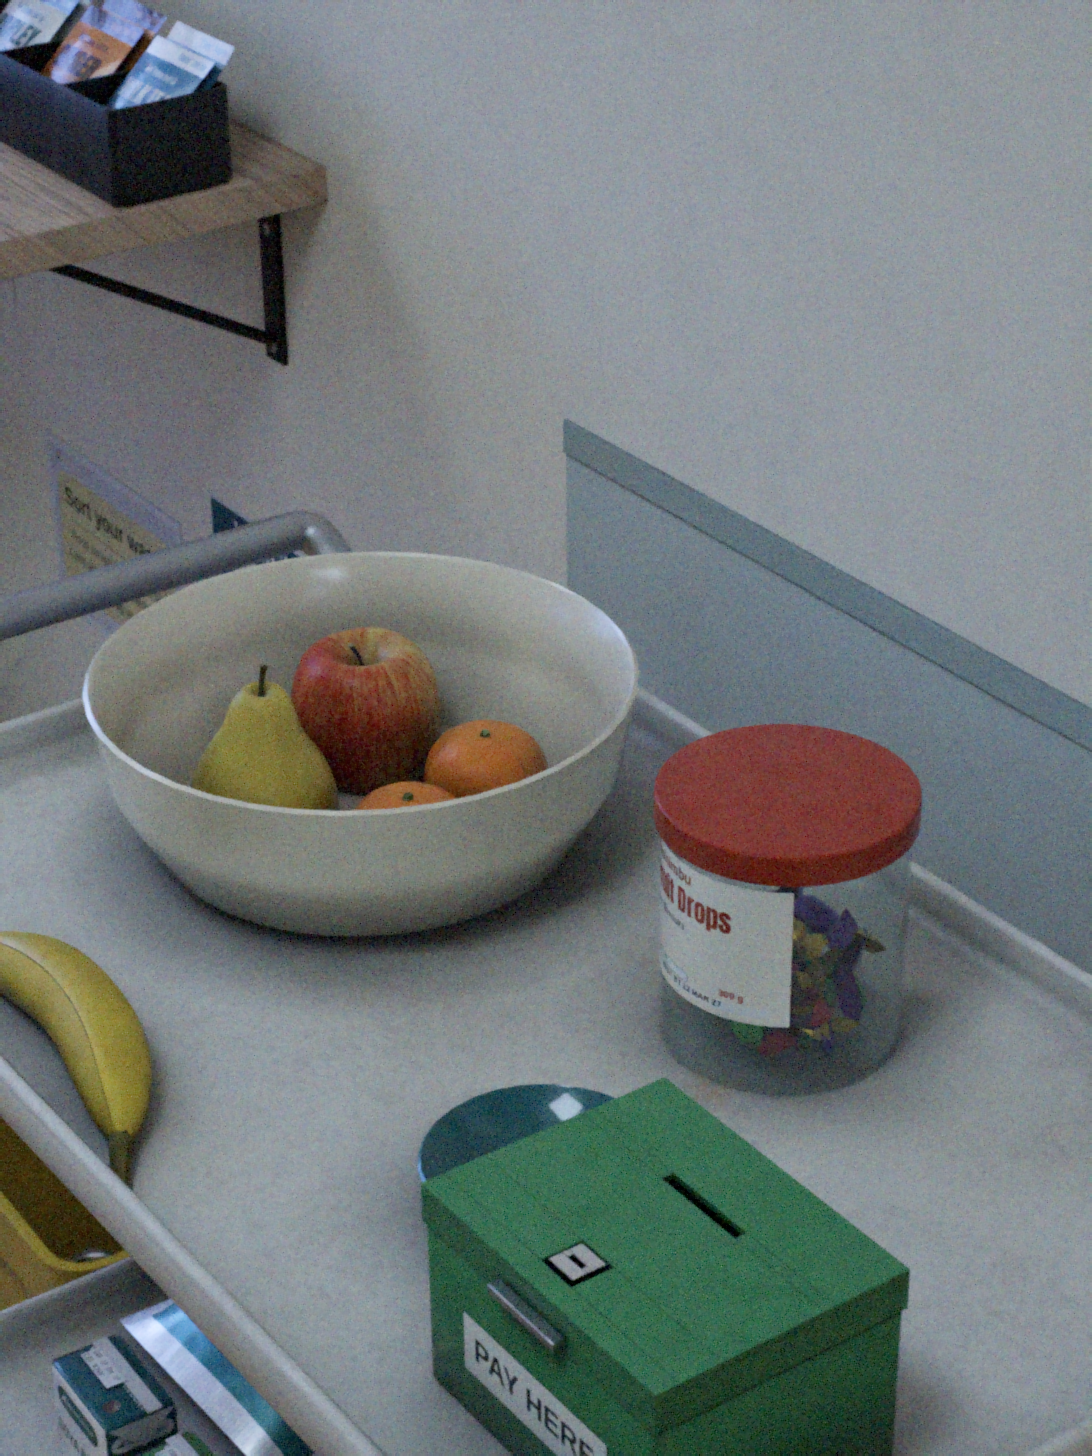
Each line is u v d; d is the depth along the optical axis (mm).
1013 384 1402
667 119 1561
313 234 1899
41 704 2502
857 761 1300
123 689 1476
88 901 1434
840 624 1564
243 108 1926
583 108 1619
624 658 1457
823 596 1566
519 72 1659
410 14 1733
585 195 1642
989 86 1356
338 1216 1227
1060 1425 1116
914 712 1534
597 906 1426
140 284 2122
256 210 1845
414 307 1824
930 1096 1294
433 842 1341
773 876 1238
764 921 1252
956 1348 1154
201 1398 1642
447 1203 1089
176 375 2117
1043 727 1454
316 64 1836
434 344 1818
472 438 1813
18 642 2504
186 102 1792
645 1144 1118
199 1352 1663
